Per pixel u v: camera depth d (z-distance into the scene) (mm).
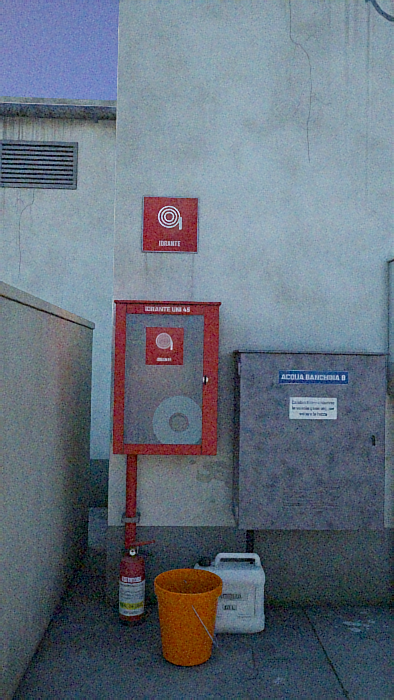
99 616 2495
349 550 2656
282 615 2538
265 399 2403
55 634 2325
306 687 1979
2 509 1730
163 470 2633
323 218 2689
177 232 2653
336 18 2714
